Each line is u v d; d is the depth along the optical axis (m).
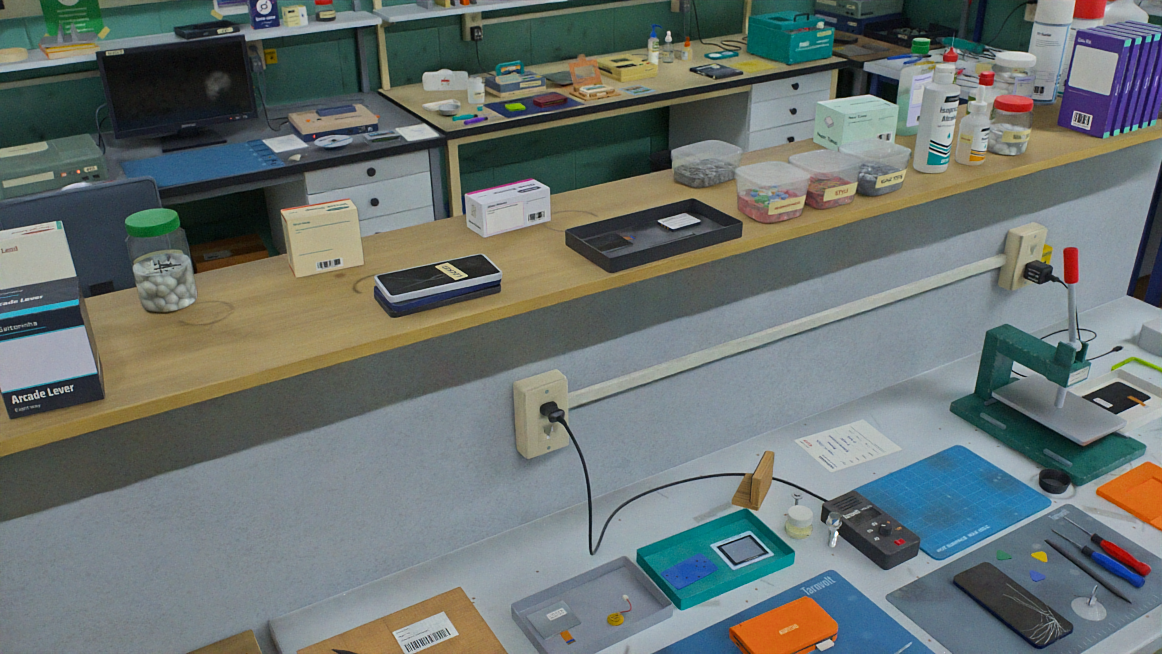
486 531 1.534
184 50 3.186
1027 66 1.849
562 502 1.592
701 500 1.610
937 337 1.926
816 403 1.818
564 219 1.468
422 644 1.341
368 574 1.451
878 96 4.161
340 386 1.302
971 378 1.924
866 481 1.646
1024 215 1.911
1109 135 1.775
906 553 1.464
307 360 1.121
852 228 1.679
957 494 1.603
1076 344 1.656
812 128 4.254
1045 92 1.931
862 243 1.707
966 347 1.990
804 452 1.720
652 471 1.669
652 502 1.607
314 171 3.174
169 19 3.402
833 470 1.672
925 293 1.852
